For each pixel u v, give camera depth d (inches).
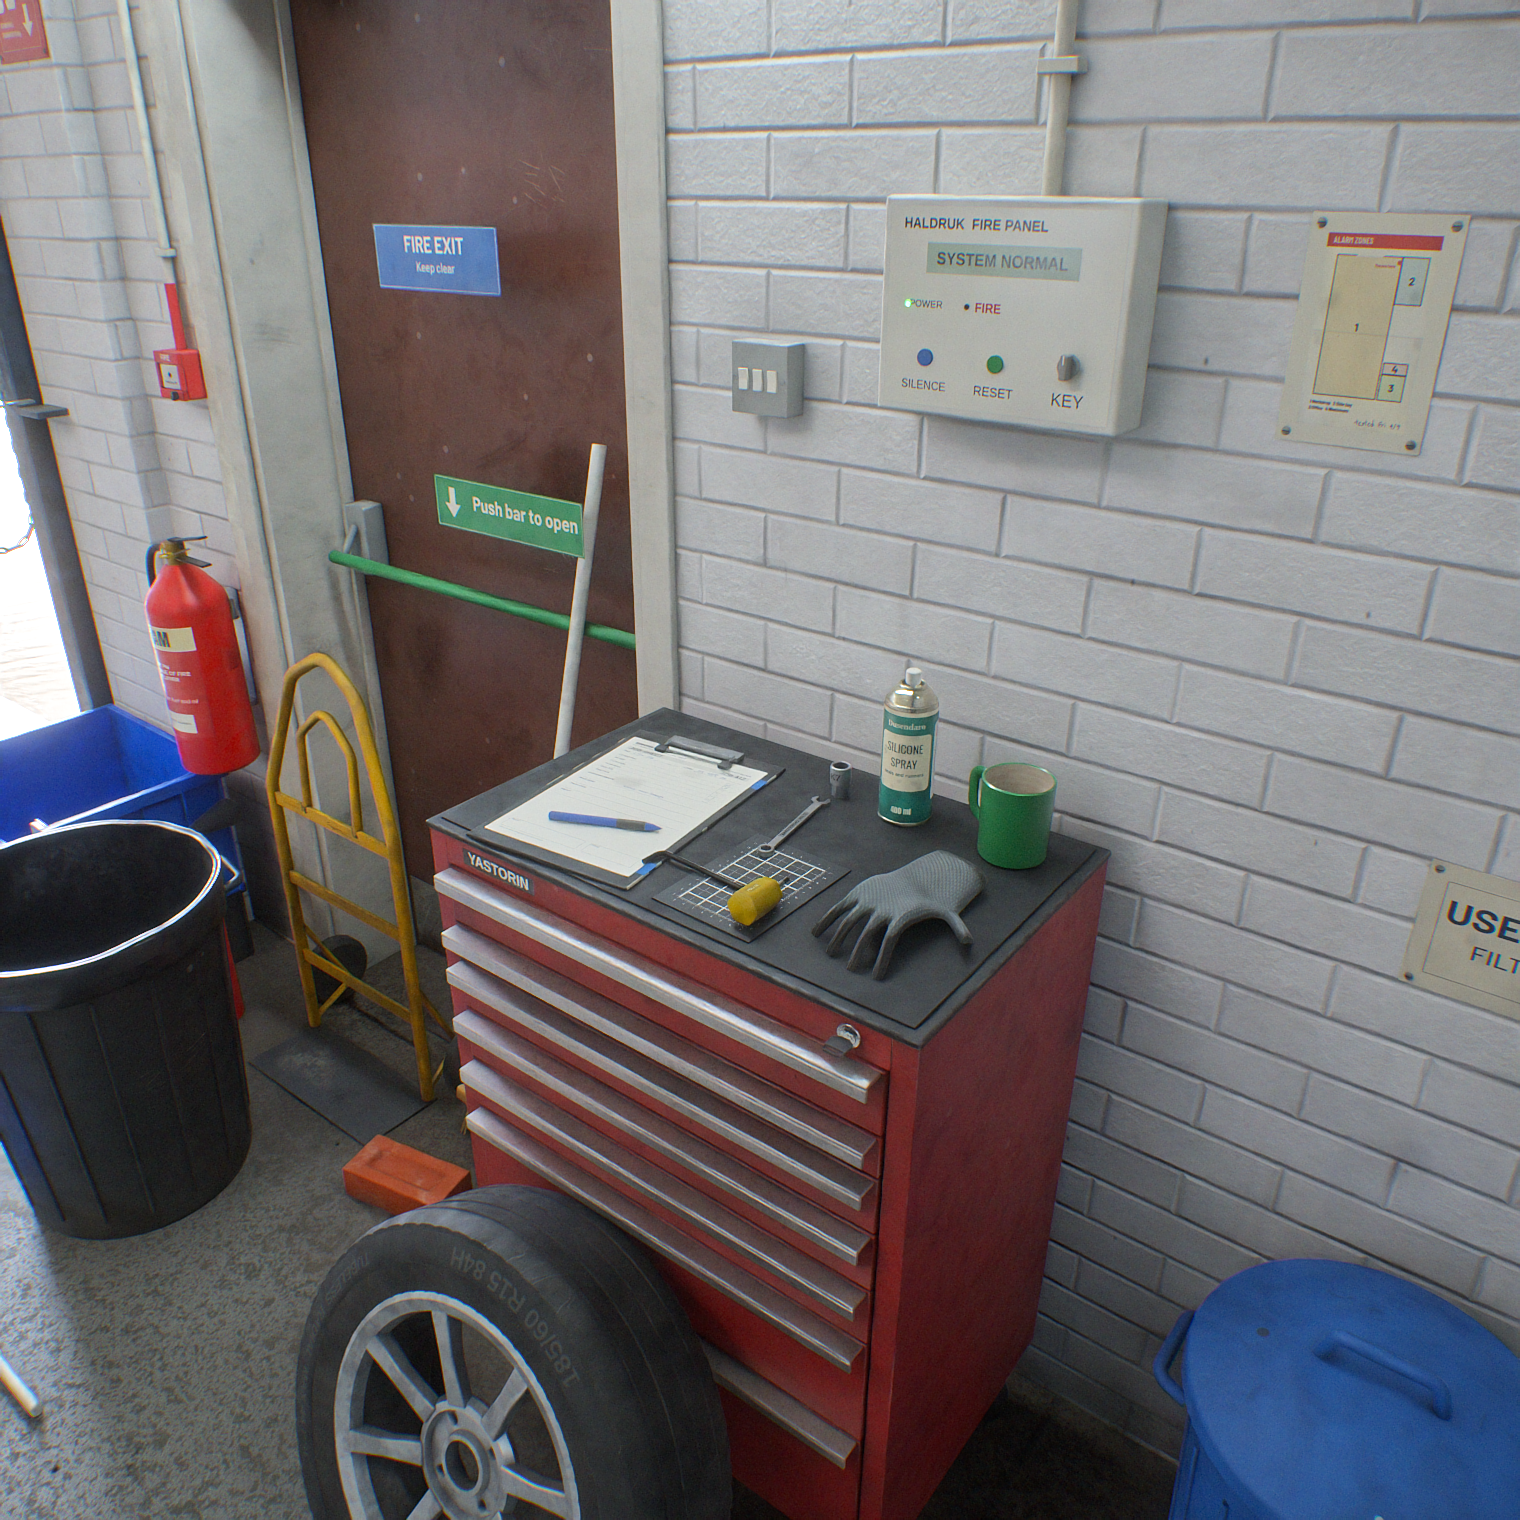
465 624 93.20
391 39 76.85
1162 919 56.50
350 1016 105.02
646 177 59.02
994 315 48.48
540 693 90.49
